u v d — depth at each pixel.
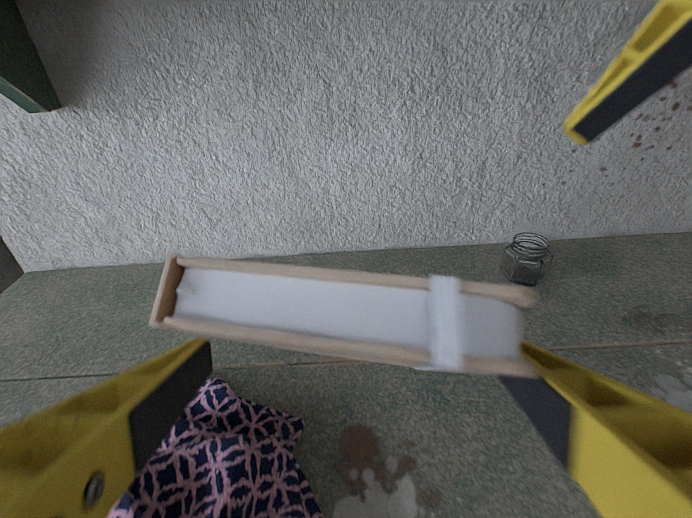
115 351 0.398
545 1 0.381
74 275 0.524
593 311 0.406
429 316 0.076
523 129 0.451
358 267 0.501
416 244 0.537
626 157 0.473
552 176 0.485
